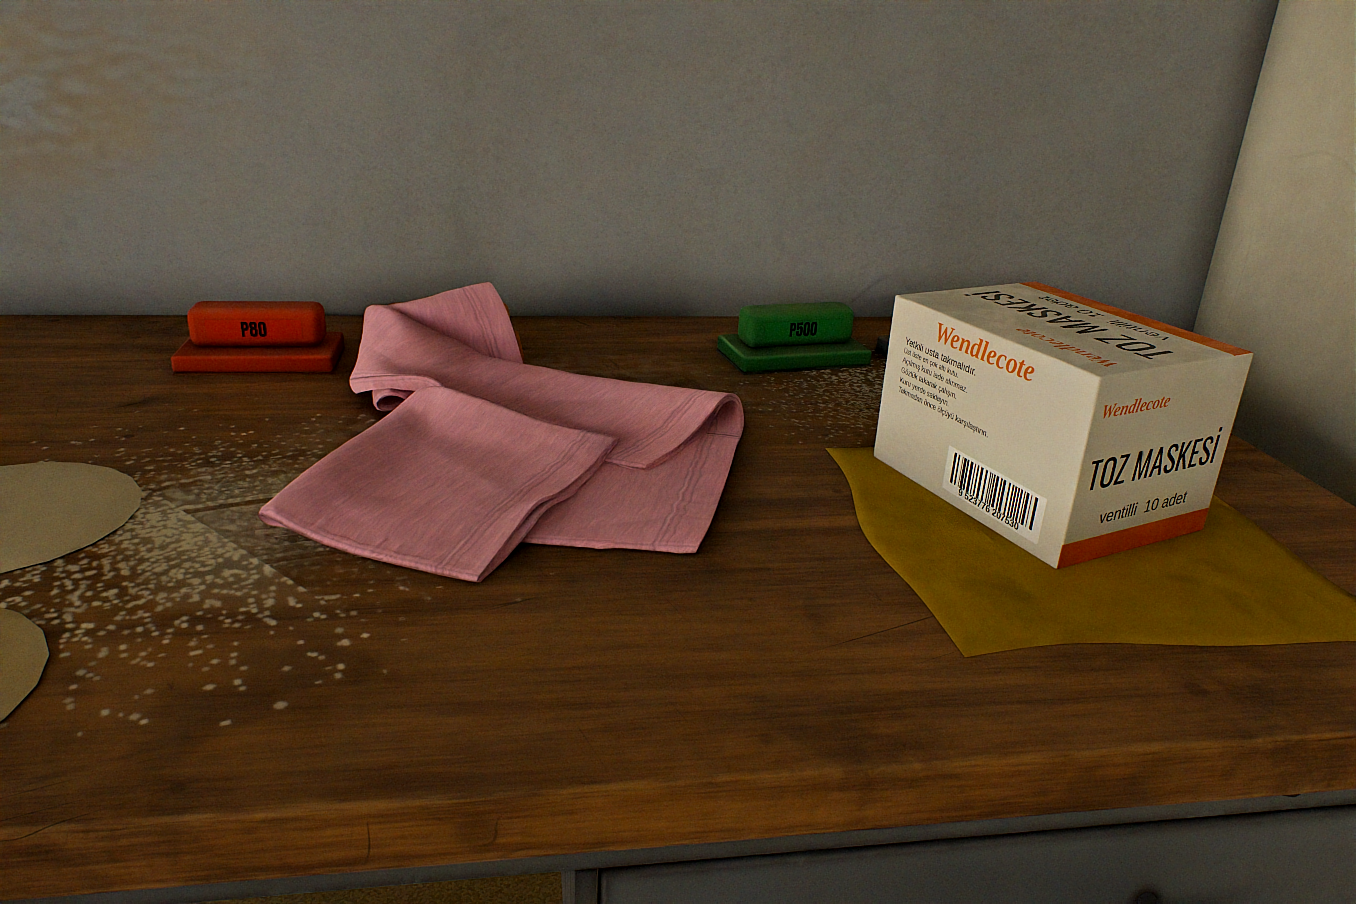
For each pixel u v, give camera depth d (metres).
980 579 0.579
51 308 0.960
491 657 0.490
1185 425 0.597
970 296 0.691
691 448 0.720
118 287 0.962
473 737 0.437
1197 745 0.456
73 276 0.952
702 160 0.999
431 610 0.525
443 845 0.411
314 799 0.399
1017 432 0.604
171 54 0.891
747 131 0.994
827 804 0.435
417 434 0.703
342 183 0.956
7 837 0.378
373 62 0.918
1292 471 0.747
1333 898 0.562
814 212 1.037
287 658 0.482
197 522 0.598
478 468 0.664
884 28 0.975
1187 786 0.465
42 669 0.463
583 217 1.003
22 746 0.418
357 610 0.522
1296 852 0.542
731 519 0.635
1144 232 1.103
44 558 0.551
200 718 0.439
